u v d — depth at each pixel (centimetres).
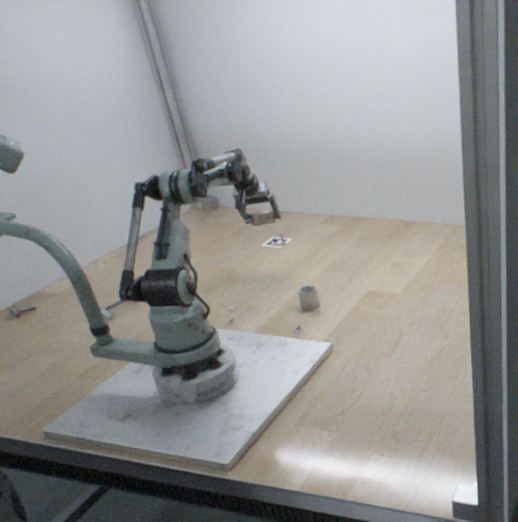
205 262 169.6
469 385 119.6
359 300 149.6
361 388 119.3
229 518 194.5
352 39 168.2
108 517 195.6
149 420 109.2
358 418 111.6
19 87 145.8
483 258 68.5
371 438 106.9
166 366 111.3
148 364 112.2
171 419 109.3
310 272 163.2
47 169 155.0
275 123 186.7
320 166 190.6
